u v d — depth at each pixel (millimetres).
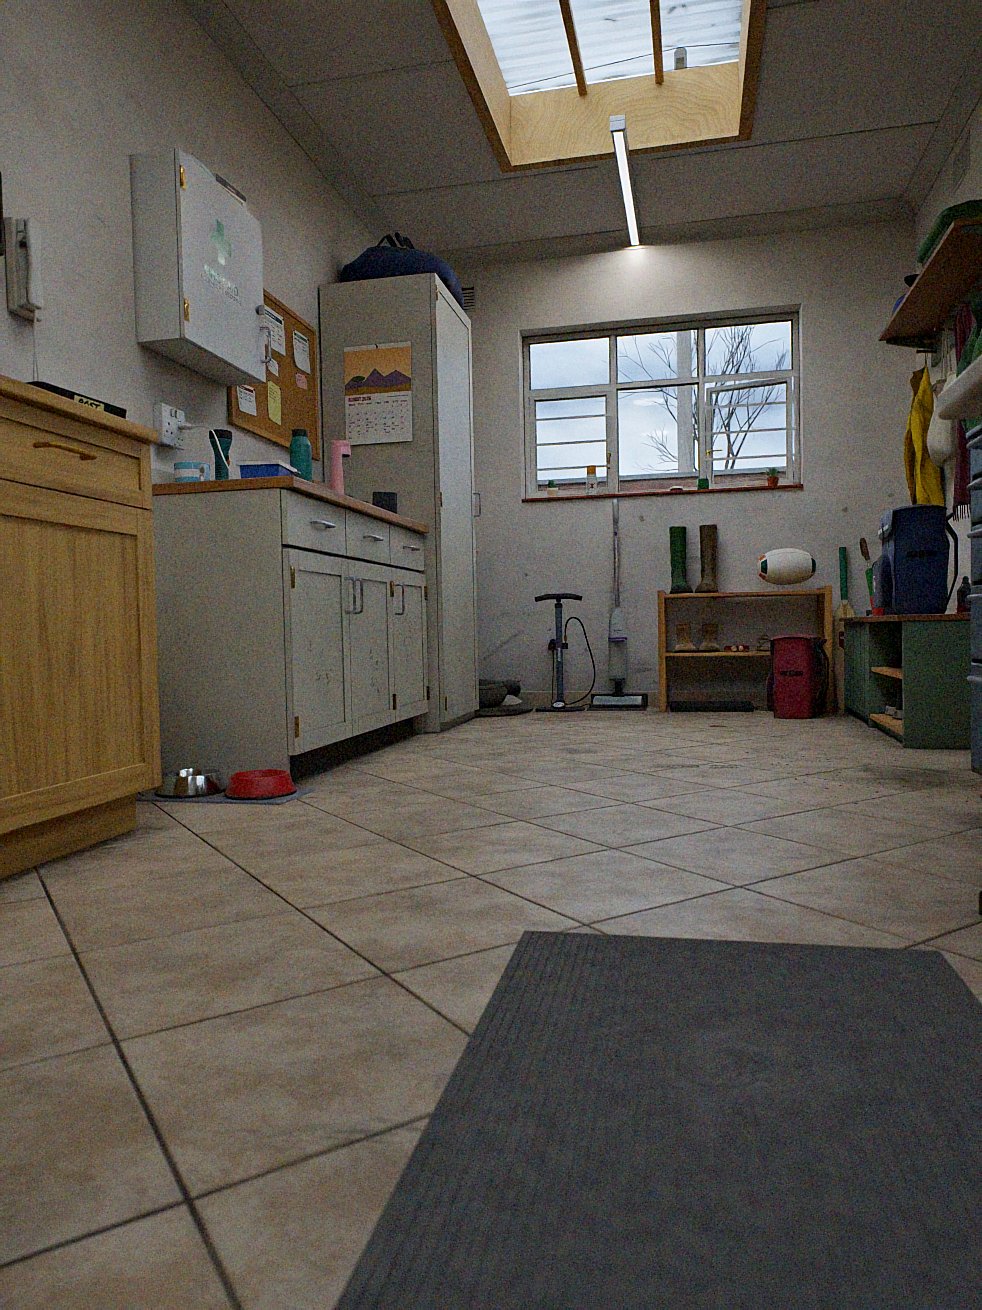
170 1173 731
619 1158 734
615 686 4796
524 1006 1032
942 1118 783
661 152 3967
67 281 2320
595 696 4832
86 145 2400
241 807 2264
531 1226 652
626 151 3854
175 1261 629
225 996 1086
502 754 3124
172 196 2559
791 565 4425
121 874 1650
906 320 3910
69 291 2327
